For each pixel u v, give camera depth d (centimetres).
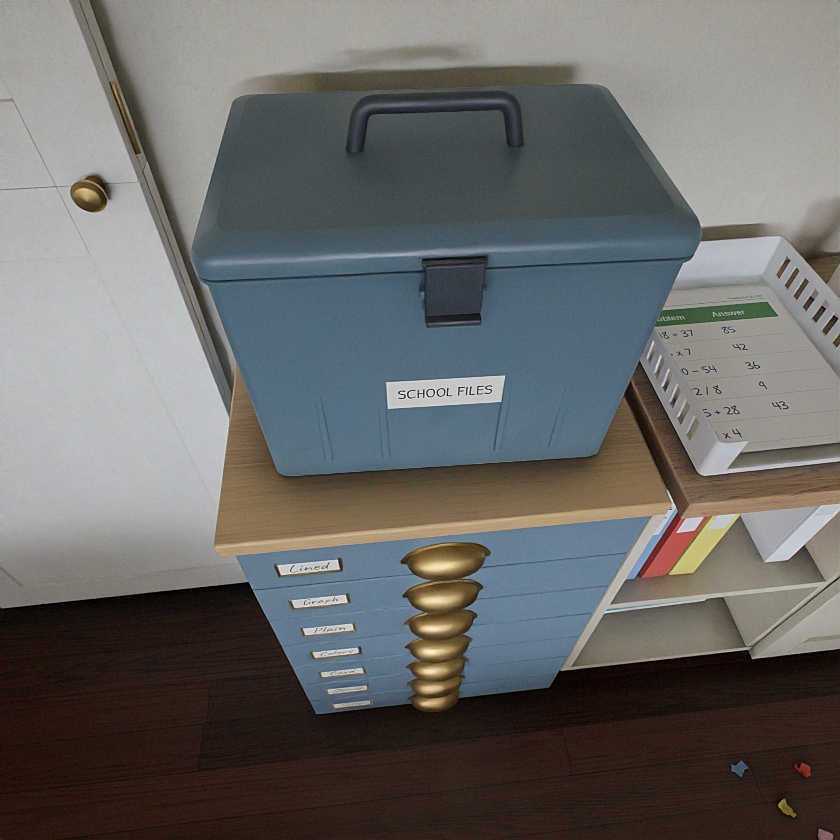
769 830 107.6
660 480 65.1
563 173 48.2
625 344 52.9
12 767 113.9
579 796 110.9
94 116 57.5
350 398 55.6
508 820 108.5
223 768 113.8
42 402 86.8
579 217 44.0
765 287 85.4
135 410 90.3
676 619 123.5
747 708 120.7
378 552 65.7
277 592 70.7
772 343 77.9
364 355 51.3
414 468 66.1
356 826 107.9
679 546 89.1
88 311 75.6
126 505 109.1
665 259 45.3
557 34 65.5
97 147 59.7
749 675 124.8
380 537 61.9
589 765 114.2
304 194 46.1
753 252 85.2
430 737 117.3
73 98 56.1
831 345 76.5
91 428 92.2
